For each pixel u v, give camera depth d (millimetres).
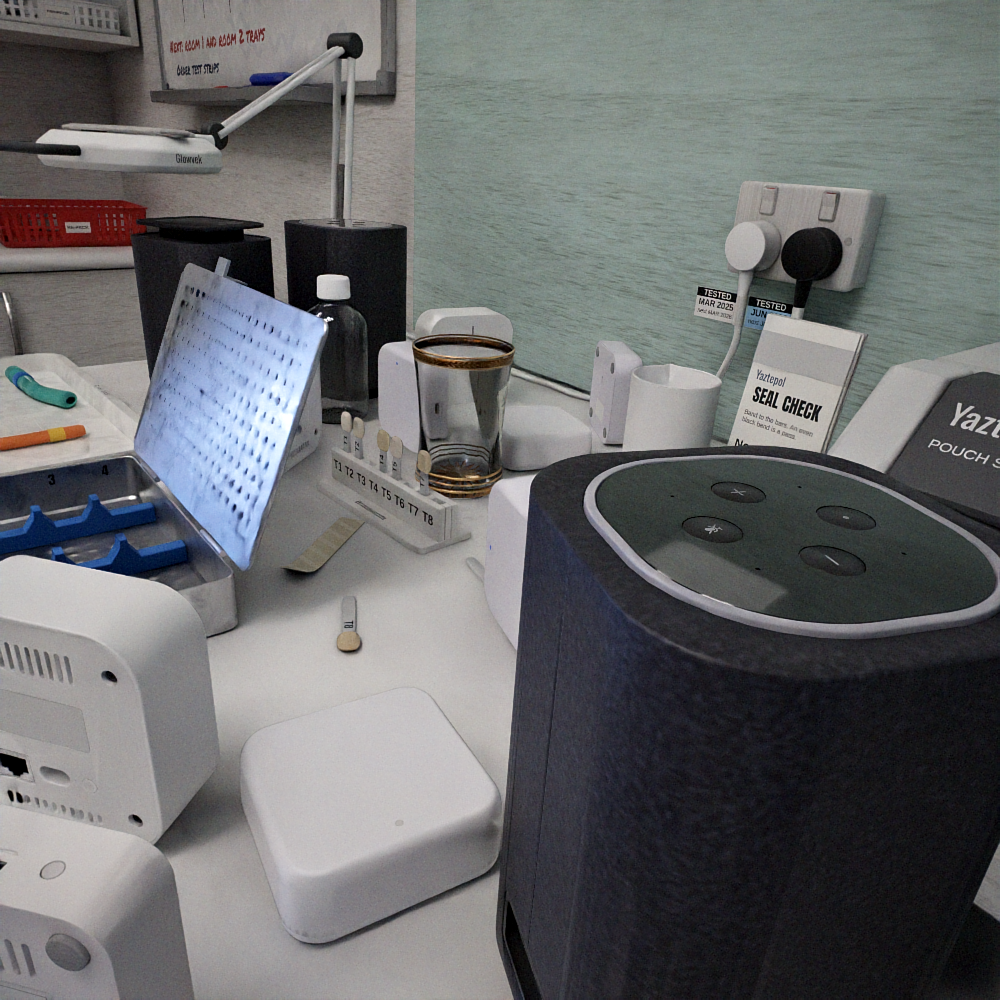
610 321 846
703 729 134
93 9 1636
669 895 151
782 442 564
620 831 155
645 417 624
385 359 690
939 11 548
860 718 132
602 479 196
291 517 555
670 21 710
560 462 208
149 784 273
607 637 148
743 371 733
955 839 157
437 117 993
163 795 277
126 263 1711
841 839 146
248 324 451
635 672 141
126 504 556
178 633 275
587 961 174
